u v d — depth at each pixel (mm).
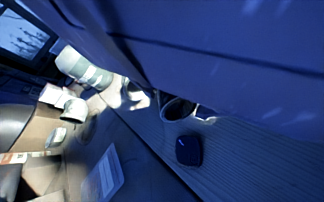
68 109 242
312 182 68
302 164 73
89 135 235
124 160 156
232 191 86
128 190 133
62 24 57
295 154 77
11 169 193
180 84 54
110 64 74
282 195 72
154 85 69
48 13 52
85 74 231
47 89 319
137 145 155
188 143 111
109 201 141
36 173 214
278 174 77
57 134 285
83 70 224
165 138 136
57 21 56
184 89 56
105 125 219
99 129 225
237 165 90
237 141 97
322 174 68
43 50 1162
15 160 246
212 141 107
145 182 126
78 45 71
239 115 52
